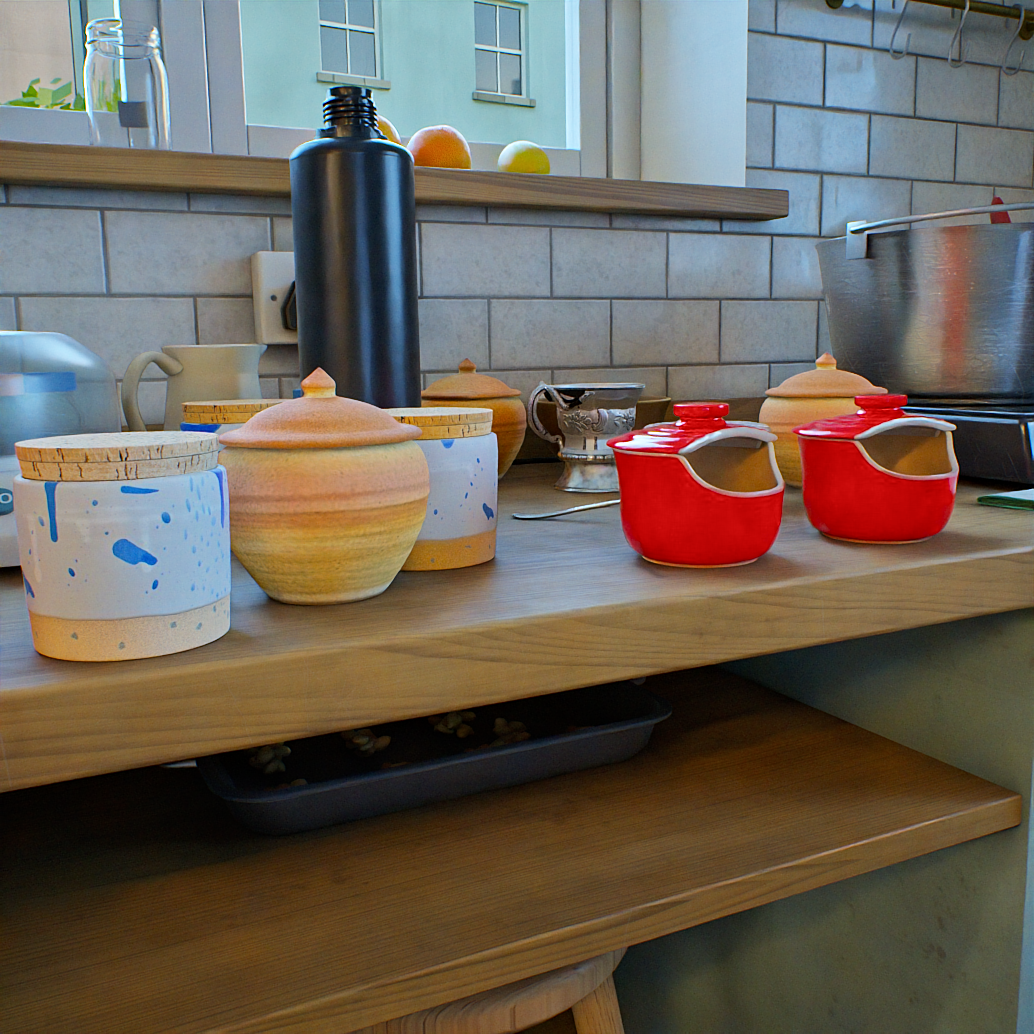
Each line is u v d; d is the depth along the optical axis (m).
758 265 1.288
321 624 0.488
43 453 0.423
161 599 0.436
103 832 0.680
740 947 1.014
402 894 0.596
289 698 0.447
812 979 0.923
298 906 0.585
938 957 0.792
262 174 0.980
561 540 0.690
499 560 0.628
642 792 0.726
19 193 0.924
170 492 0.433
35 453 0.426
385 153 0.753
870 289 0.996
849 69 1.311
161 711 0.424
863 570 0.588
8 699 0.398
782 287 1.309
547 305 1.168
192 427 0.765
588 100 1.419
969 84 1.403
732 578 0.569
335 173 0.745
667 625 0.531
